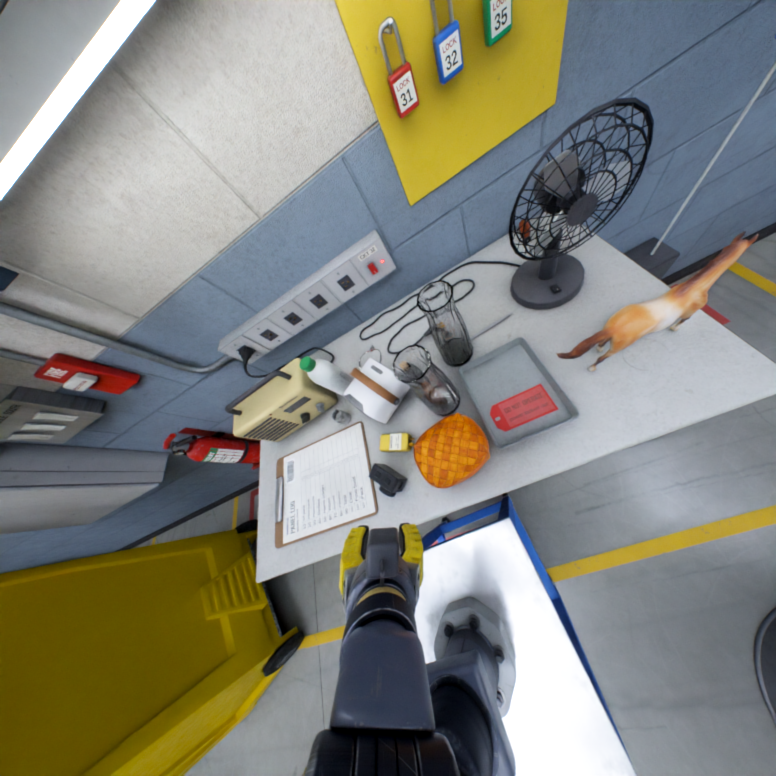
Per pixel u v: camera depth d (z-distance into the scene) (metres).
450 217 0.550
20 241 0.365
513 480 0.407
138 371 0.628
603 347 0.407
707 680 0.739
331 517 0.517
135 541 2.037
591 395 0.407
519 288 0.517
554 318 0.484
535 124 0.452
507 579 0.494
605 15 0.364
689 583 0.822
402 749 0.075
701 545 0.843
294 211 0.445
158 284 0.474
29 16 0.152
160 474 0.954
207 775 1.214
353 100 0.354
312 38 0.300
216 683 0.909
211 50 0.285
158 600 1.005
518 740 0.408
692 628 0.785
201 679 0.906
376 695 0.087
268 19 0.280
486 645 0.426
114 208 0.368
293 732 1.132
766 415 0.896
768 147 0.677
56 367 0.520
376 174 0.438
